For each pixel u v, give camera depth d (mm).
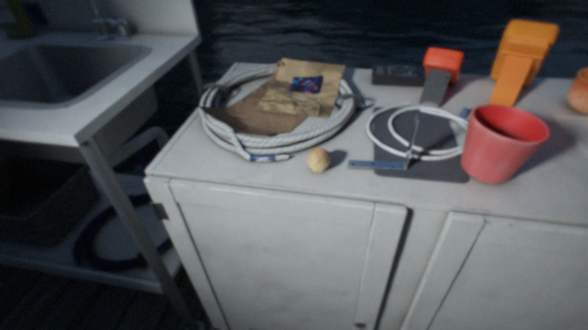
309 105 726
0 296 1251
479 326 672
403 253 583
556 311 586
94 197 1211
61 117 571
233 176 555
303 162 577
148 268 997
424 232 536
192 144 631
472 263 545
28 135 547
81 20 928
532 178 527
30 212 1190
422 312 669
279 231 594
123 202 681
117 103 615
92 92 639
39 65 888
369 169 557
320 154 532
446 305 645
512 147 453
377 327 791
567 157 564
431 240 545
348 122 672
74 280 1294
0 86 800
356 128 654
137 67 731
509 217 478
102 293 1247
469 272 562
